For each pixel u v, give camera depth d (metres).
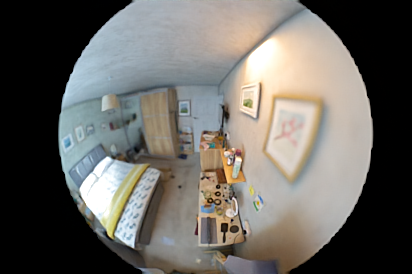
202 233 0.497
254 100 0.553
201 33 0.326
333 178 0.072
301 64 0.159
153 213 0.910
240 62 0.757
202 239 0.431
